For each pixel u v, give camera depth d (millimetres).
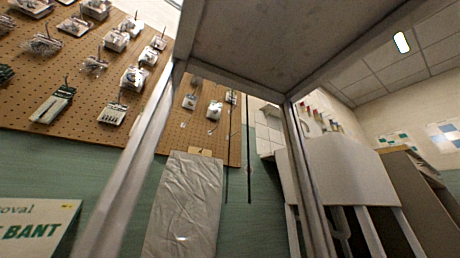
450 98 2531
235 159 875
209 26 340
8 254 303
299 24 333
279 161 885
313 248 308
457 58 2456
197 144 778
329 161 667
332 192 621
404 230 733
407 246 787
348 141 706
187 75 972
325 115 2262
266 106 1269
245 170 909
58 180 467
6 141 444
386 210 892
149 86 776
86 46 686
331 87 3100
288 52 394
